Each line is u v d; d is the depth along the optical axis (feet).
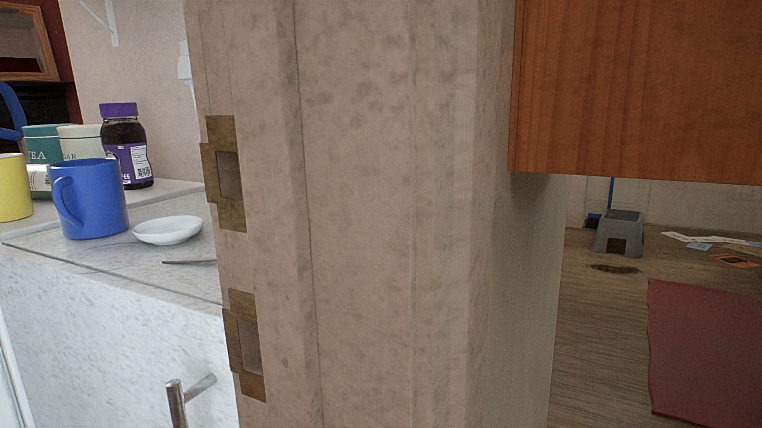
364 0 0.559
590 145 0.984
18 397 2.184
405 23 0.542
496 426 1.345
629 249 9.080
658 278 8.105
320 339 0.749
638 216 9.374
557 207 2.105
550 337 2.498
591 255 9.276
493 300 1.118
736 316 6.692
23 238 1.953
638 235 9.007
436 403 0.708
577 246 9.813
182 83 3.153
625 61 0.913
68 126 2.992
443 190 0.622
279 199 0.659
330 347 0.742
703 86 0.864
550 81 0.989
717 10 0.826
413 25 0.552
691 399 4.970
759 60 0.816
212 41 0.694
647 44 0.889
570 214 11.009
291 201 0.651
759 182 0.861
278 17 0.584
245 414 0.905
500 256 1.133
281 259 0.689
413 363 0.679
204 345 1.294
